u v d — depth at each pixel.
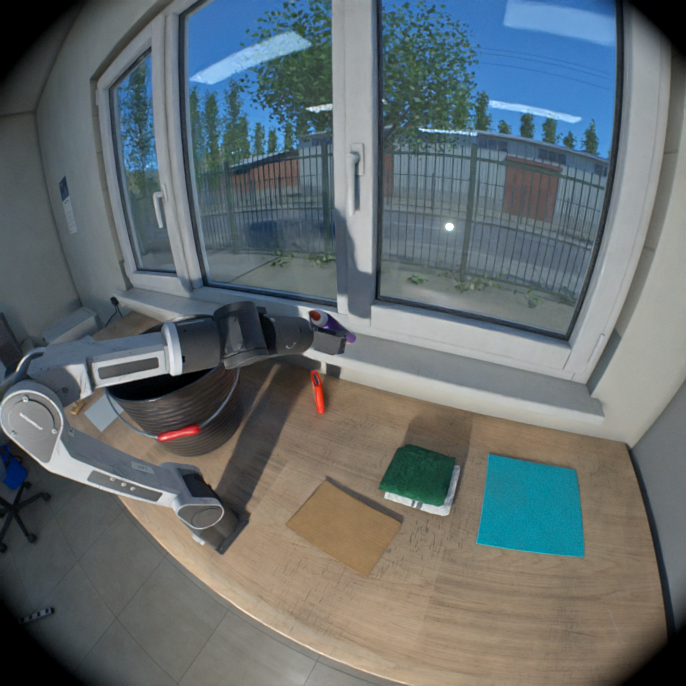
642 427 0.445
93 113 0.626
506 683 0.155
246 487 0.487
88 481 0.185
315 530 0.415
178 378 0.678
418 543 0.391
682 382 0.345
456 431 0.610
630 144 0.239
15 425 0.108
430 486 0.459
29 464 1.062
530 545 0.346
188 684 0.411
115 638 0.466
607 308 0.409
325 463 0.549
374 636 0.254
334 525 0.425
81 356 0.169
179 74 0.505
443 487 0.449
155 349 0.225
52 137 0.835
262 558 0.363
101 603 0.575
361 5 0.275
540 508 0.405
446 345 0.651
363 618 0.280
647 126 0.203
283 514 0.443
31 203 1.112
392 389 0.729
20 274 1.193
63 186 1.023
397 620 0.275
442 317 0.607
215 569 0.331
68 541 0.764
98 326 1.198
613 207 0.327
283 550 0.380
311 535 0.406
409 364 0.626
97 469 0.193
